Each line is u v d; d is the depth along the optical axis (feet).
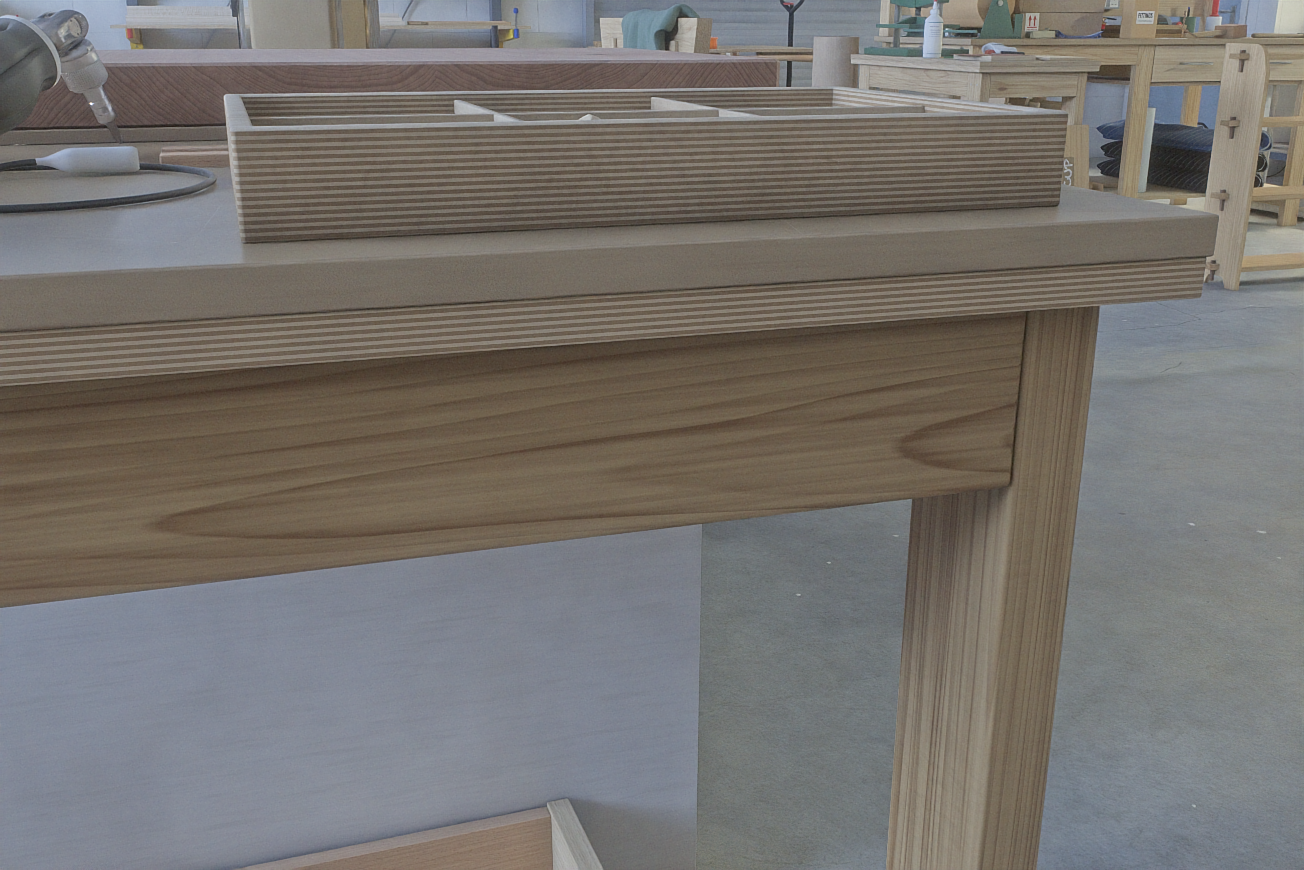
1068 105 15.530
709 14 27.552
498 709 3.210
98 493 1.500
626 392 1.670
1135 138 19.828
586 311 1.524
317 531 1.596
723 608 7.362
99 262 1.383
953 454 1.858
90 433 1.478
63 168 2.115
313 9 4.864
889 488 1.841
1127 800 5.563
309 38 4.894
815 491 1.804
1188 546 8.256
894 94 2.201
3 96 2.268
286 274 1.398
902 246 1.622
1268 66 15.297
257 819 3.094
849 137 1.698
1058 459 1.920
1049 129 1.788
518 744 3.257
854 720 6.190
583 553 3.156
